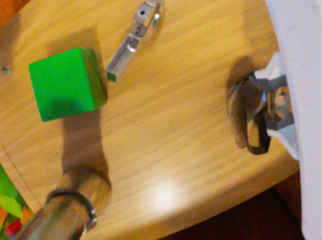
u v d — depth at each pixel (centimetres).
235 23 23.7
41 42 24.9
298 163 25.7
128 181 26.9
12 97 26.1
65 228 17.4
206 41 24.2
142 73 25.0
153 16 20.6
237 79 24.6
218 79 24.7
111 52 24.8
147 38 23.1
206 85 24.9
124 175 26.8
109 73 20.3
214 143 25.8
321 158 11.3
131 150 26.3
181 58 24.6
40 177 27.6
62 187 22.8
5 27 24.8
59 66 21.2
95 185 24.6
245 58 24.2
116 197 27.4
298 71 11.5
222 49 24.2
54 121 26.3
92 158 26.7
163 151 26.2
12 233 14.3
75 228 18.5
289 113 16.7
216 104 25.1
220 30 23.9
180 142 25.9
